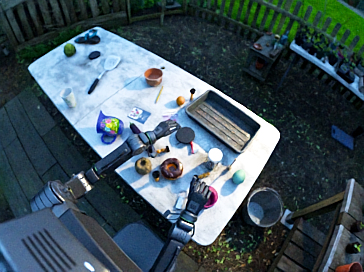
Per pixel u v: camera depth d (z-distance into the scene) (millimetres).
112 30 2834
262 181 1652
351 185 810
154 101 1087
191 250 1314
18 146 1627
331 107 2292
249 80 2376
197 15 3344
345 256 606
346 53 1654
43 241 158
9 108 1882
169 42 2711
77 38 1410
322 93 2434
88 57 1290
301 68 2683
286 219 1430
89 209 1406
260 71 2278
